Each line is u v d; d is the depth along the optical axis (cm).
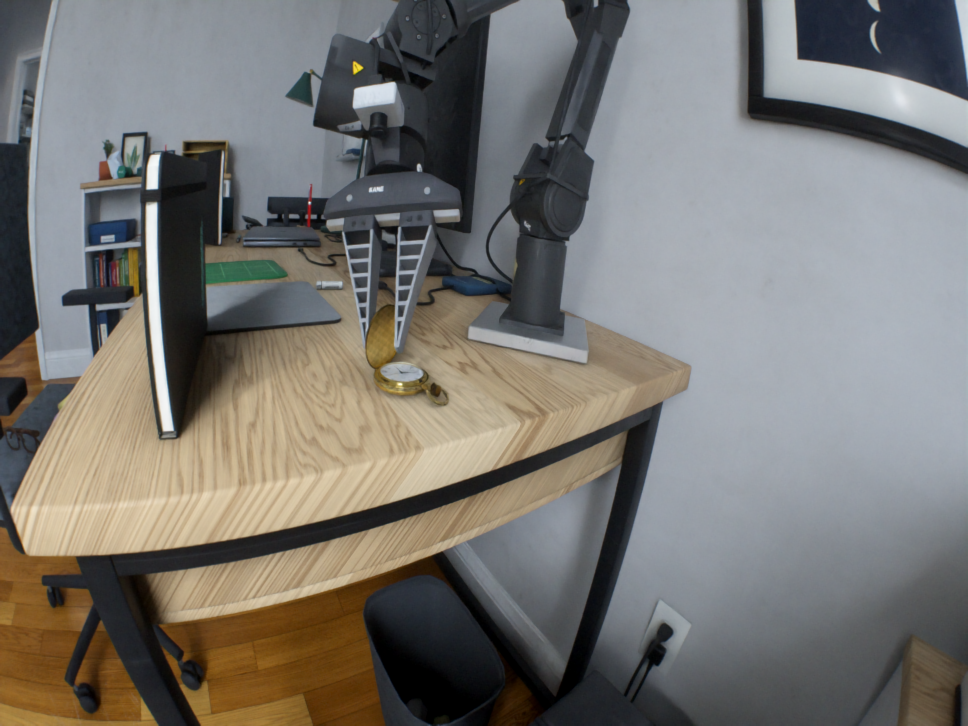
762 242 41.3
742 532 44.0
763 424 42.1
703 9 43.1
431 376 35.0
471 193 61.7
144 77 144.8
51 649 38.2
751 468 43.4
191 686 56.2
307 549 26.4
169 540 15.4
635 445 49.4
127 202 155.1
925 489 21.8
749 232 42.8
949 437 19.4
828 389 34.5
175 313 20.9
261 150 201.8
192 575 20.9
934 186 20.2
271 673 69.8
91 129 130.1
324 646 81.2
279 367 31.7
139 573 15.8
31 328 50.5
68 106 115.0
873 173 27.4
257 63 186.0
